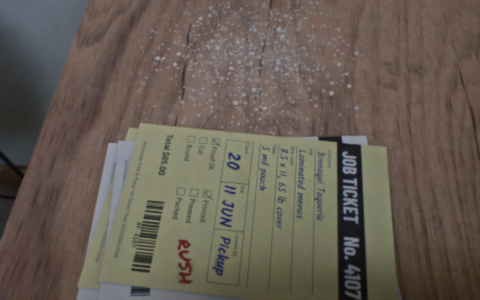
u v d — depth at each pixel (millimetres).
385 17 468
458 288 324
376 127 396
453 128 396
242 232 341
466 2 480
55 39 833
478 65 434
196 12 471
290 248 335
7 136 1156
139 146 381
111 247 335
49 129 394
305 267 328
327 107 407
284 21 465
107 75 426
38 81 947
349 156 377
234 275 324
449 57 439
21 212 353
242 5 477
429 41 450
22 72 925
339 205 354
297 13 471
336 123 398
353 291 319
